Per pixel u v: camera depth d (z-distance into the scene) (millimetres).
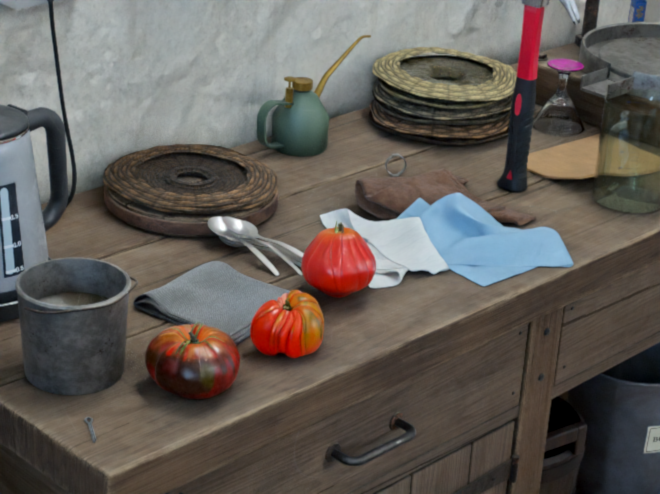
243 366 1779
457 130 2423
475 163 2375
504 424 2143
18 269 1839
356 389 1811
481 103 2416
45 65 2100
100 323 1671
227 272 1963
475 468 2121
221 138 2382
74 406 1681
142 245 2059
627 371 2859
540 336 2116
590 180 2338
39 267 1737
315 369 1782
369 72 2573
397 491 2005
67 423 1650
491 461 2145
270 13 2367
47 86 2114
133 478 1593
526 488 2228
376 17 2539
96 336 1676
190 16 2255
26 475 1775
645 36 2720
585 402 2700
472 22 2720
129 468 1585
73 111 2160
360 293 1960
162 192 2094
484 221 2128
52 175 1946
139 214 2081
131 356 1785
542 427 2202
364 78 2569
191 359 1671
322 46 2472
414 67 2502
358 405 1878
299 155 2356
